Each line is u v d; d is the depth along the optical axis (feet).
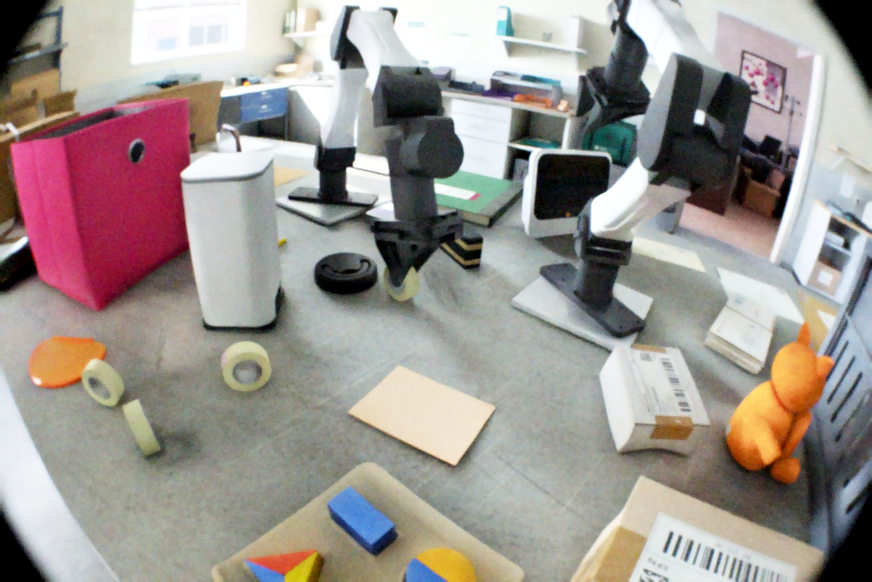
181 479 1.099
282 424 1.372
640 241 3.072
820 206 8.212
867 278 1.141
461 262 2.418
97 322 1.674
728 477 1.224
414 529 1.031
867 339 1.046
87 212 1.535
